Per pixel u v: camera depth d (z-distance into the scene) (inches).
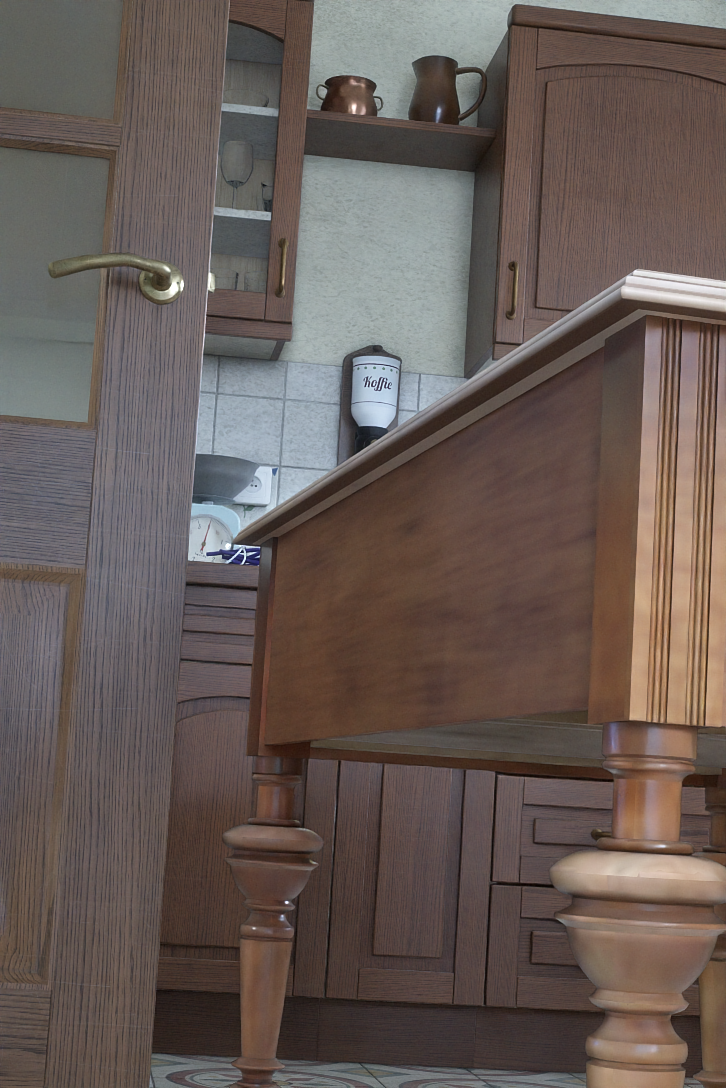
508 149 163.68
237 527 160.73
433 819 145.70
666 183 165.28
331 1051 145.16
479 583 58.62
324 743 86.78
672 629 46.29
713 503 46.95
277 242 159.96
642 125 165.68
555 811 147.34
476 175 176.11
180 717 144.52
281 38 162.32
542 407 54.57
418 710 63.61
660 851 45.95
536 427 54.91
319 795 144.70
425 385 173.73
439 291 175.24
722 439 47.21
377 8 177.97
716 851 91.76
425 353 174.31
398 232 175.45
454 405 58.52
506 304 161.88
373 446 67.82
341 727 73.29
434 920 144.72
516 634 54.89
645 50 166.51
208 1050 143.98
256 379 171.78
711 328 47.53
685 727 46.58
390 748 87.51
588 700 49.06
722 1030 90.60
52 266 87.04
